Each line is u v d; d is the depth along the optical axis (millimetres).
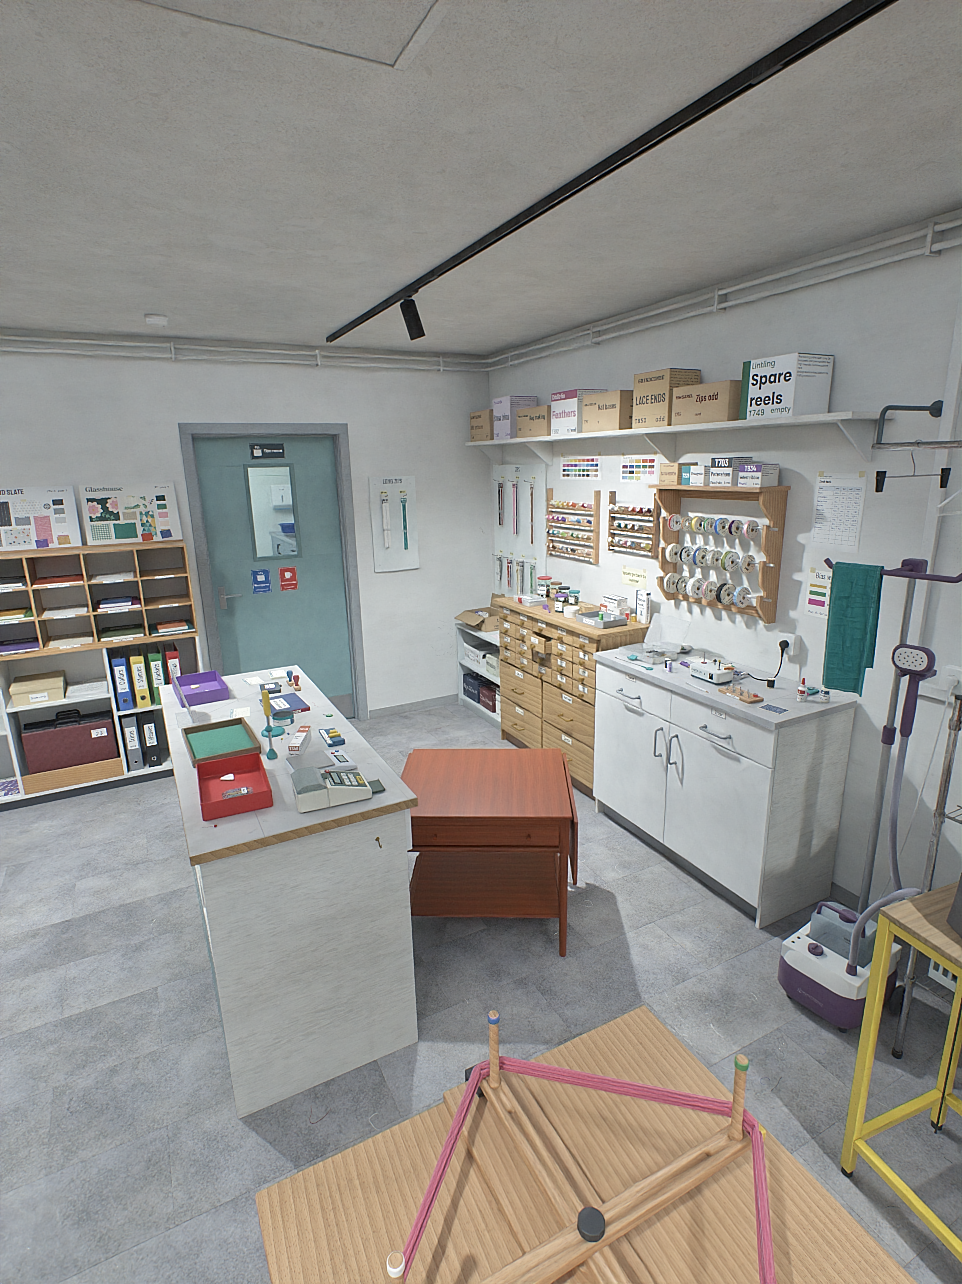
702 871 3004
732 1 1126
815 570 2740
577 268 2678
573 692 3704
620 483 3739
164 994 2437
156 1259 1620
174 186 1811
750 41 1236
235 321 3503
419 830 2450
